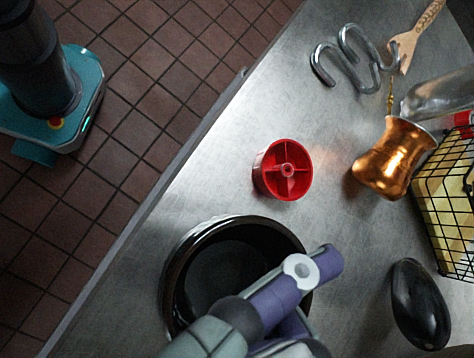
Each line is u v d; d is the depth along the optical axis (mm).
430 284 282
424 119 340
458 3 643
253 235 233
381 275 348
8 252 828
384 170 275
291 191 279
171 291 158
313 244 297
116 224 994
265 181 245
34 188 877
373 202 348
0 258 817
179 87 1141
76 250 924
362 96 354
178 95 1137
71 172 935
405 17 428
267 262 241
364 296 331
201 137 263
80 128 782
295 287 101
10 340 813
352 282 322
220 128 257
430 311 249
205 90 1193
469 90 287
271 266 240
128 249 213
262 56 302
